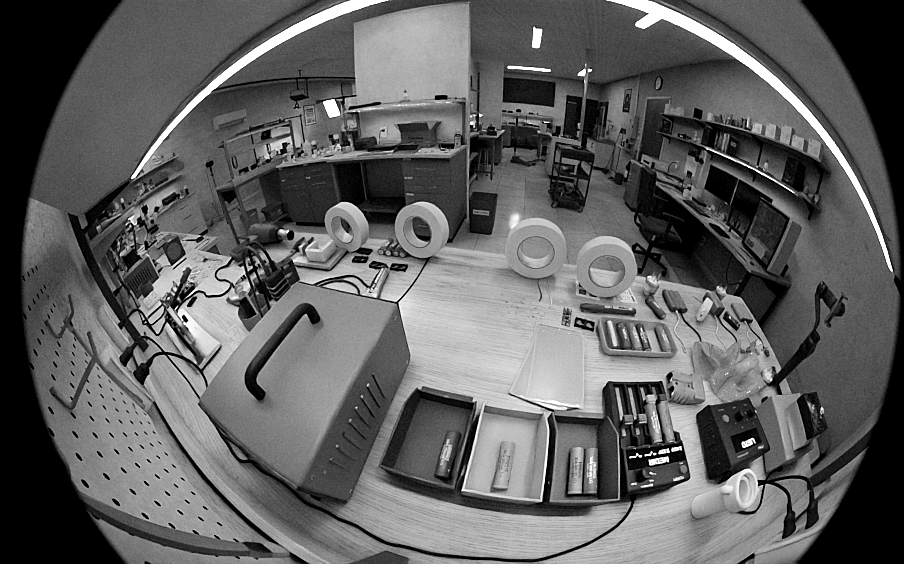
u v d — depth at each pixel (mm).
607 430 265
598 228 2871
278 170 2597
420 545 181
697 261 2293
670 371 336
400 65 1979
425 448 285
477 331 456
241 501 140
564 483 237
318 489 159
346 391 218
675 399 299
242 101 3275
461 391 360
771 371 275
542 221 511
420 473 257
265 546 69
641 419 262
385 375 302
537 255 2333
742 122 1062
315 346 257
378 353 278
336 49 2912
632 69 3181
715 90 1411
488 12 1997
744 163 1172
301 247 615
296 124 5140
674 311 474
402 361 357
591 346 420
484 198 2649
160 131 117
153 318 460
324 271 601
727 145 1378
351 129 7262
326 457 178
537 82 6475
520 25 2359
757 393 253
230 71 89
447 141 2220
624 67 3242
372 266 607
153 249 1054
